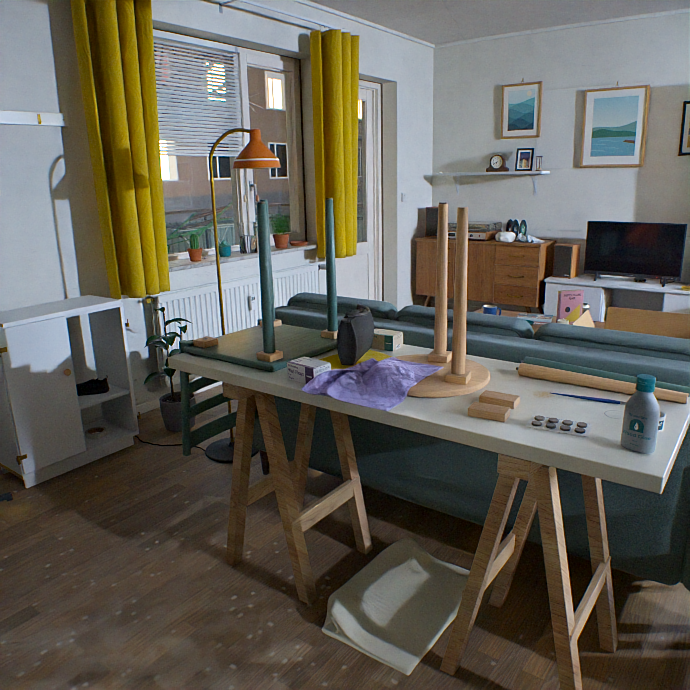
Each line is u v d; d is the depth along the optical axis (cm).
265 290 165.5
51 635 170.9
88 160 293.6
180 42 342.2
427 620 174.4
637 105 455.2
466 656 161.3
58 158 281.1
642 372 157.0
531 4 416.0
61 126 279.0
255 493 202.6
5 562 205.3
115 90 269.6
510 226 523.9
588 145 484.0
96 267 306.1
